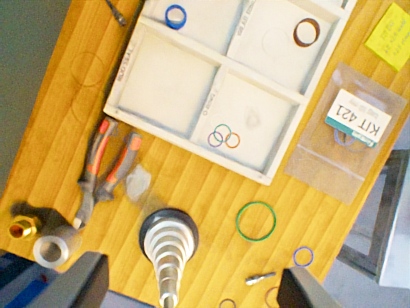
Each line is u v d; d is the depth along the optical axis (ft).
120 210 1.415
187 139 1.366
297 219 1.489
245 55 1.326
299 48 1.338
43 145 1.342
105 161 1.373
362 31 1.366
